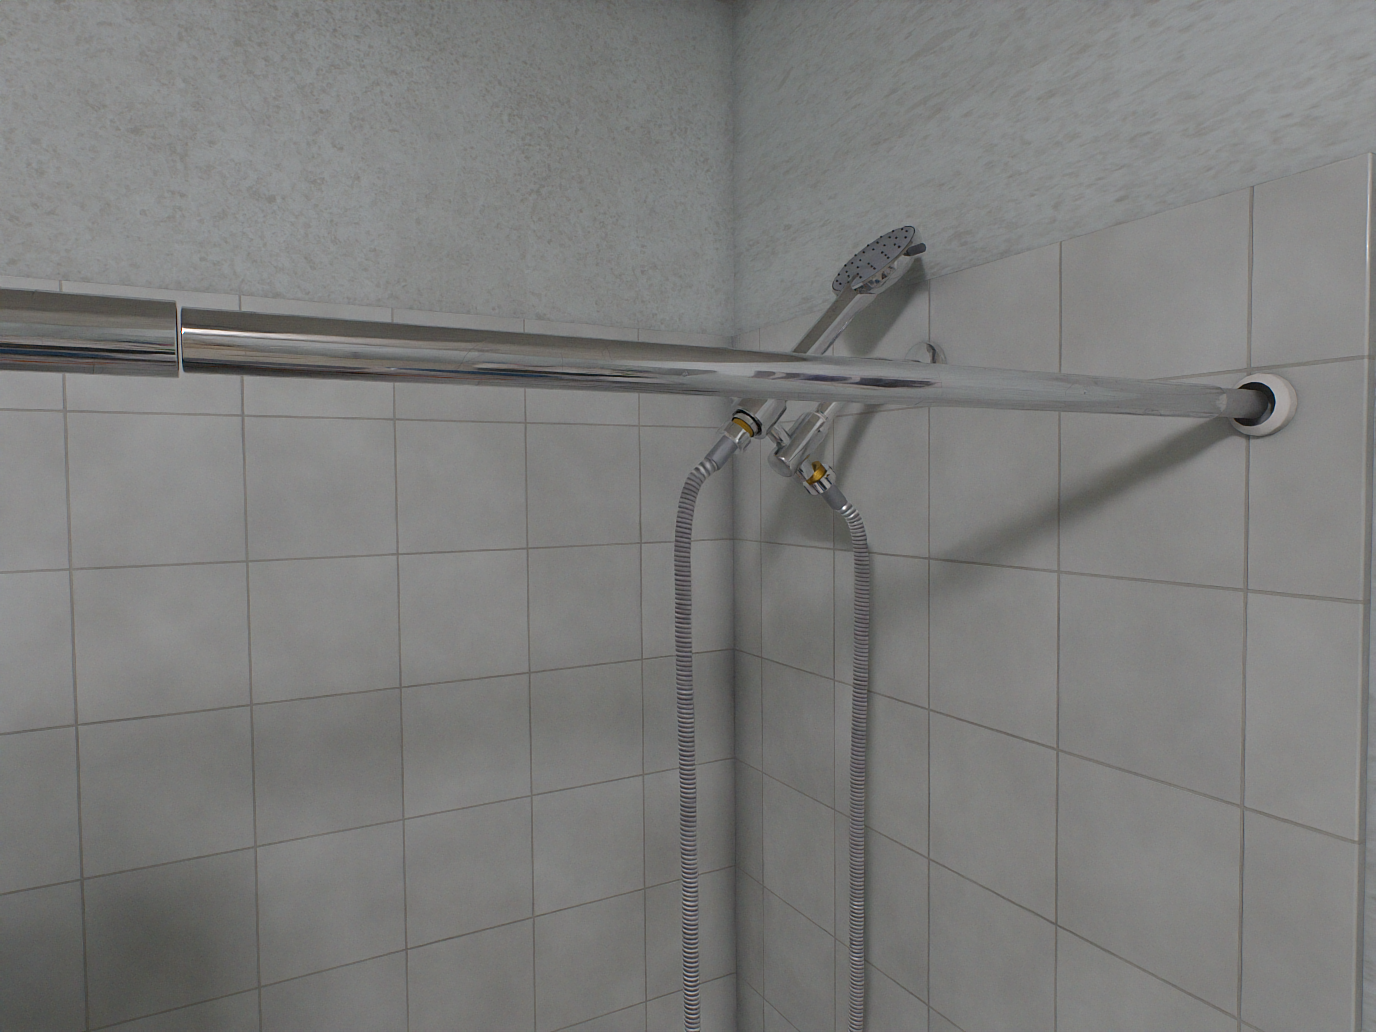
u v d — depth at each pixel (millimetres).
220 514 902
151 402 870
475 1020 1046
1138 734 677
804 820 1069
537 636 1069
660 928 1163
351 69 960
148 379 868
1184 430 639
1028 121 767
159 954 887
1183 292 637
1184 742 645
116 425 856
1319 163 568
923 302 868
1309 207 563
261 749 926
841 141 992
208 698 901
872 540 945
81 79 845
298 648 941
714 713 1193
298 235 940
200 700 898
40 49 829
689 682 739
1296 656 577
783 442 783
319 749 954
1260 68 598
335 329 302
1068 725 733
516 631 1056
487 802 1045
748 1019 1196
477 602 1032
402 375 316
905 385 425
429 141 1003
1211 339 620
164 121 878
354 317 958
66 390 836
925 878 887
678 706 741
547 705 1078
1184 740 645
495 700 1046
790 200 1081
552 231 1076
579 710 1098
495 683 1046
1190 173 642
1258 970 603
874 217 946
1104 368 695
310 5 939
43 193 833
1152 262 657
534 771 1072
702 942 1195
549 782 1082
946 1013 866
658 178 1143
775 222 1111
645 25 1128
